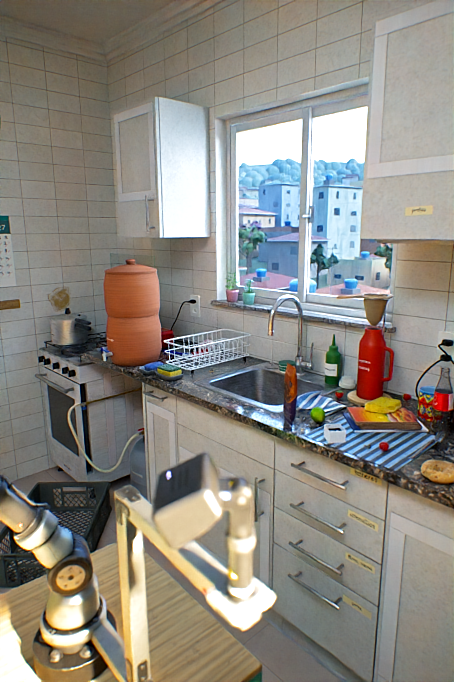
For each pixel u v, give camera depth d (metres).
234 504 0.501
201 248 2.539
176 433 2.024
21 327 2.827
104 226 3.083
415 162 1.315
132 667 0.820
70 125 2.829
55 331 2.766
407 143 1.326
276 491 1.623
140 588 0.796
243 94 2.154
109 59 2.866
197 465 0.522
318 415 1.537
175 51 2.443
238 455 1.742
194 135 2.295
